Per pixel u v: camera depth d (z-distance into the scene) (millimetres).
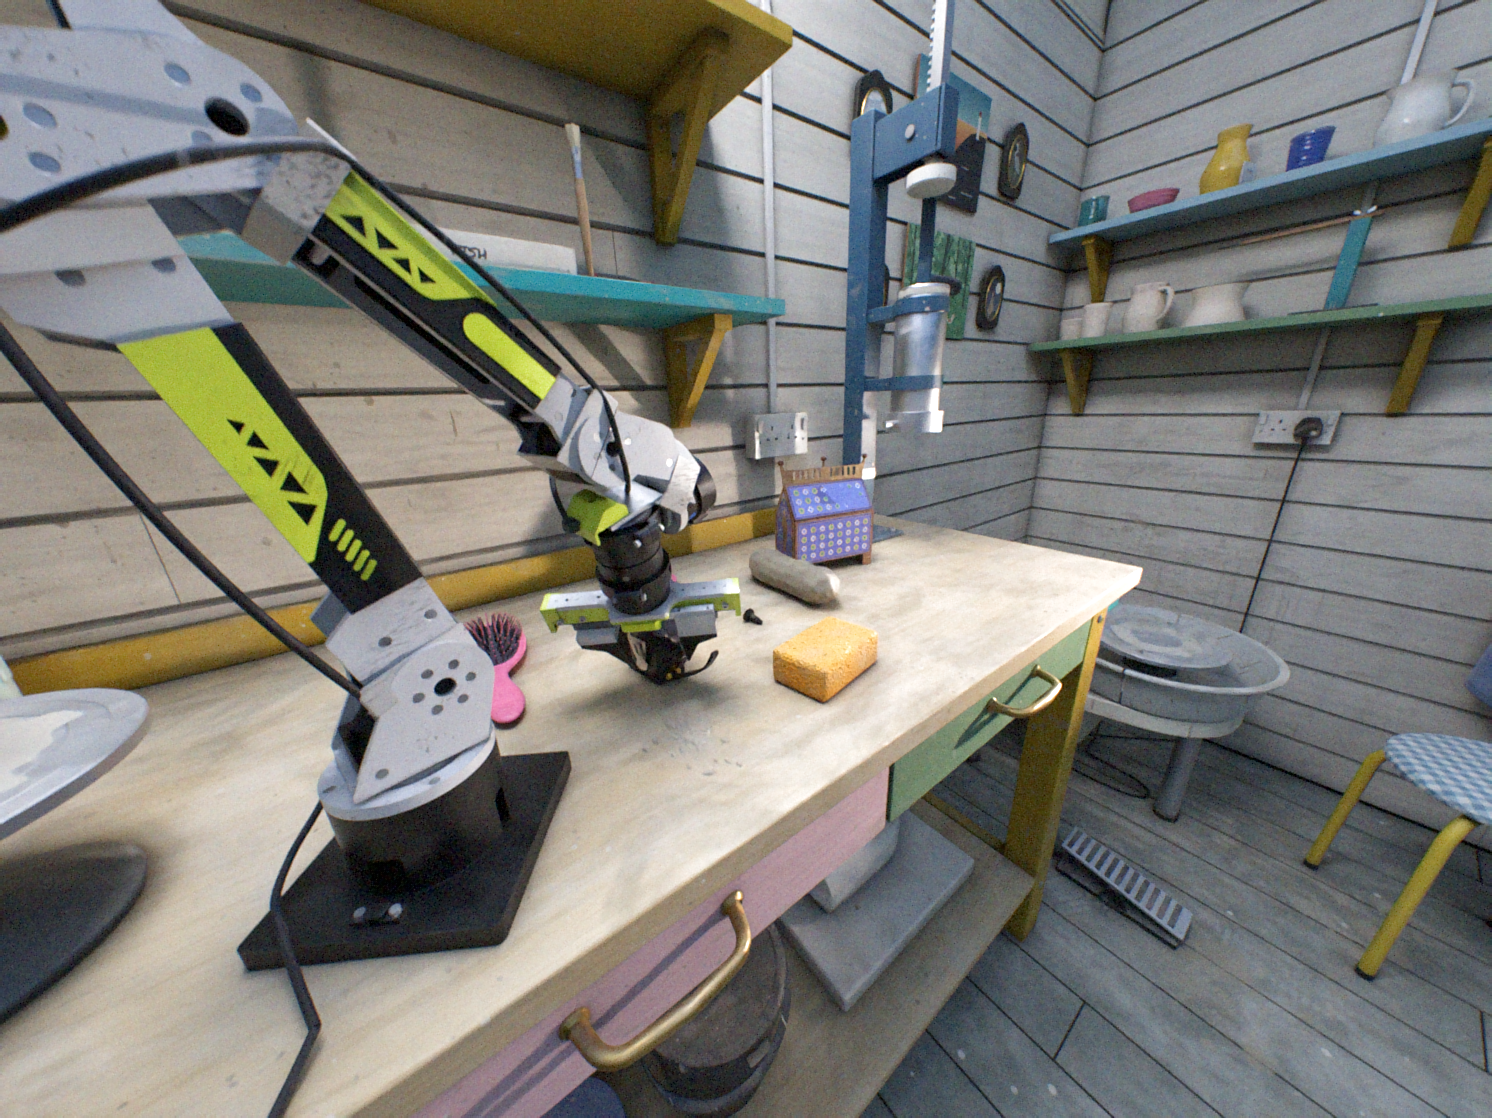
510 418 337
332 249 214
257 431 206
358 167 208
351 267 222
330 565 234
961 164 1179
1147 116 1414
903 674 517
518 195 667
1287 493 1354
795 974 838
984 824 1345
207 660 574
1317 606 1355
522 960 262
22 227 158
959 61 1110
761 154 870
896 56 999
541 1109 313
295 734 457
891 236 1111
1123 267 1531
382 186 215
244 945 260
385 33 555
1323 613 1349
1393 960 996
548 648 602
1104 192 1529
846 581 785
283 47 513
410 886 289
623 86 695
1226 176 1231
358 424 622
